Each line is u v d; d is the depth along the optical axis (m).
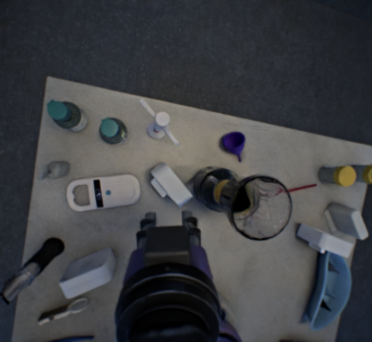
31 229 0.408
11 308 1.155
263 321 0.518
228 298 0.496
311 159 0.508
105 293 0.443
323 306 0.519
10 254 1.134
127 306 0.125
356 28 1.409
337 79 1.412
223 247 0.484
